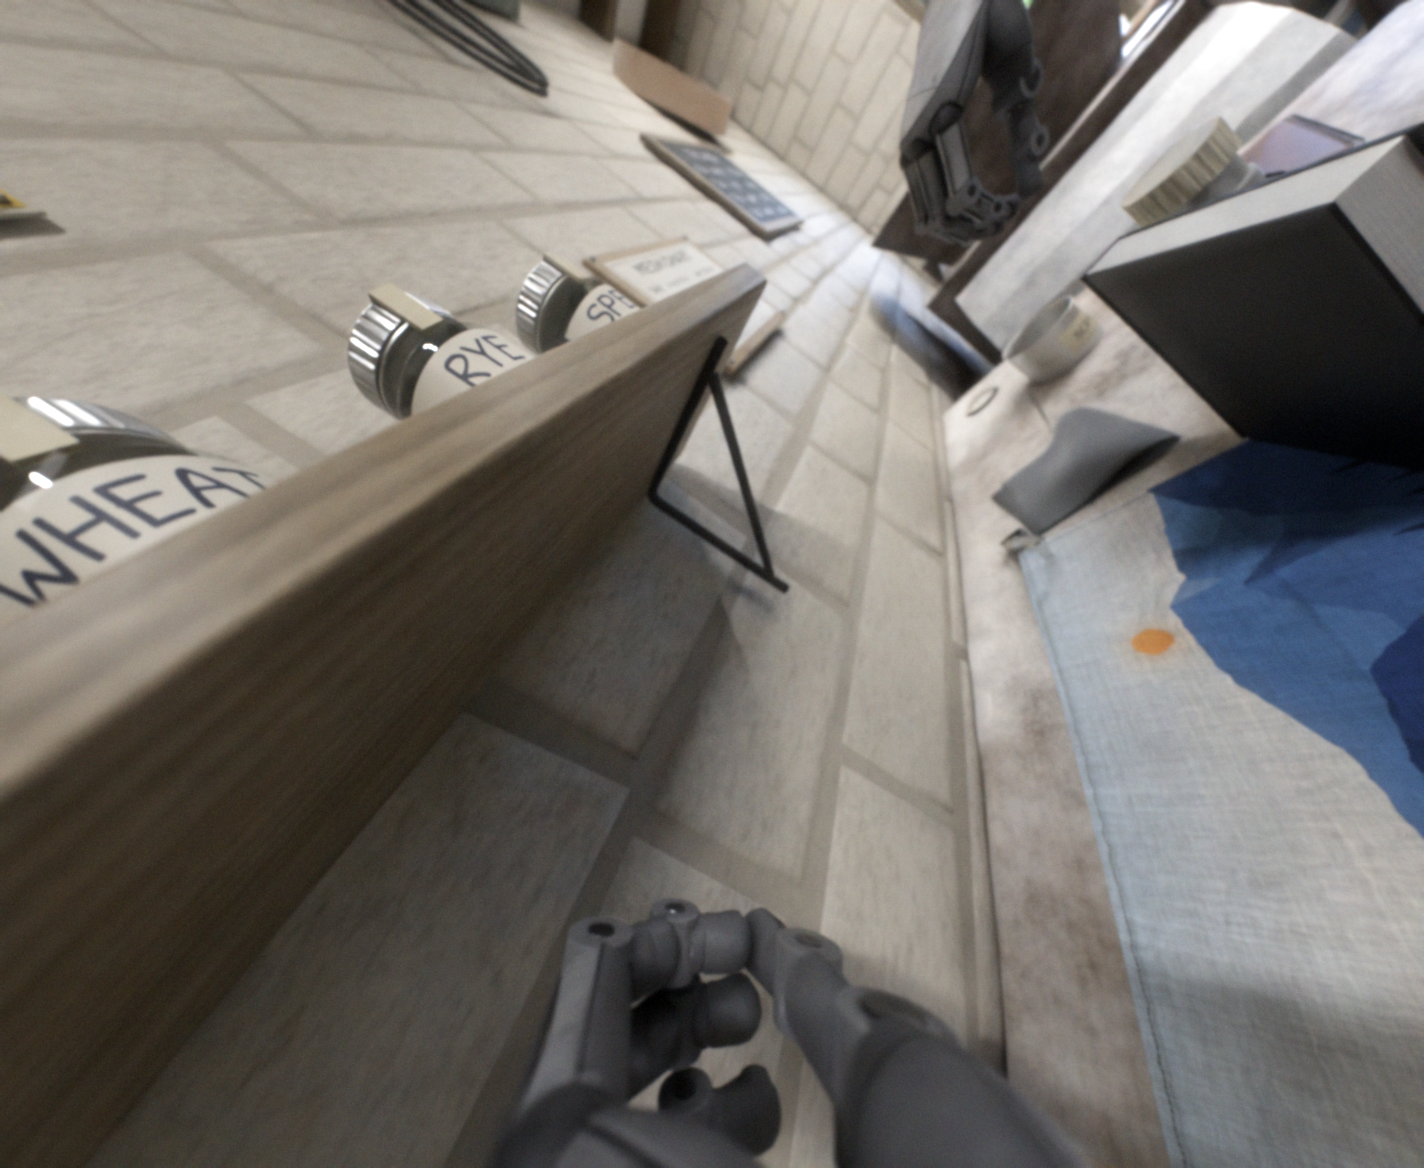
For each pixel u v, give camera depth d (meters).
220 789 0.066
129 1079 0.095
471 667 0.163
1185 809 0.225
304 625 0.063
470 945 0.165
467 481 0.082
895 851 0.281
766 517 0.415
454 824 0.183
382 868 0.165
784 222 1.139
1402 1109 0.129
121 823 0.052
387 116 0.481
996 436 0.637
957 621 0.479
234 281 0.274
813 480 0.494
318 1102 0.129
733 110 2.094
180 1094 0.118
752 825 0.246
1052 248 0.736
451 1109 0.141
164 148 0.302
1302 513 0.250
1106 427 0.414
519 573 0.148
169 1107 0.116
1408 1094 0.129
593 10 1.553
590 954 0.084
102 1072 0.081
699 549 0.344
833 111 1.961
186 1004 0.101
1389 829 0.164
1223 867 0.200
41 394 0.190
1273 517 0.263
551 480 0.122
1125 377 0.460
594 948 0.085
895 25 1.697
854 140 2.005
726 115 1.360
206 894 0.081
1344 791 0.180
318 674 0.073
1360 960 0.153
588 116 0.883
